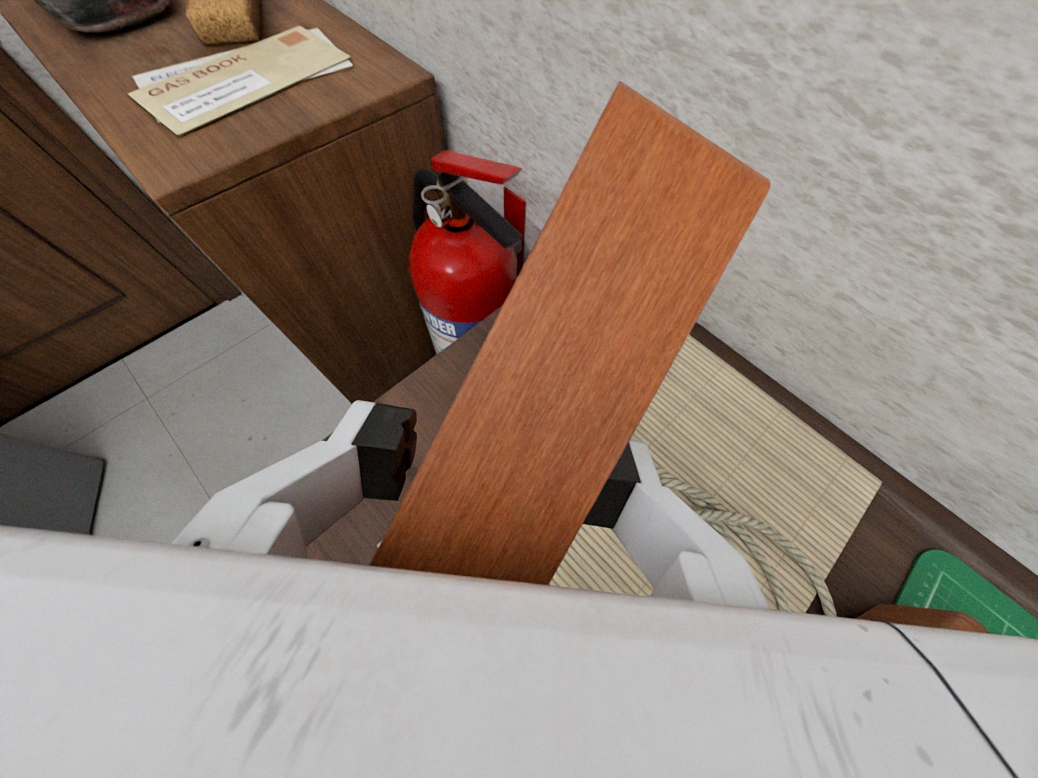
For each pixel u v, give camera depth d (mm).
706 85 261
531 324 71
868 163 227
